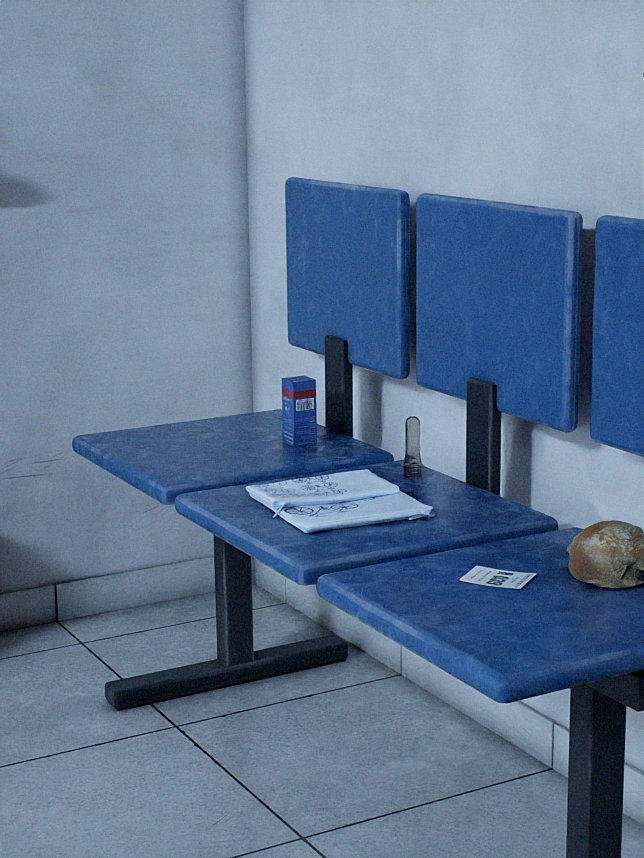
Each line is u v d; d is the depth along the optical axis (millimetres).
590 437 2054
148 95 2719
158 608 2887
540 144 2070
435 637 1573
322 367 2682
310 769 2221
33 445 2744
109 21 2658
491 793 2141
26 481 2751
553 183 2056
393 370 2309
